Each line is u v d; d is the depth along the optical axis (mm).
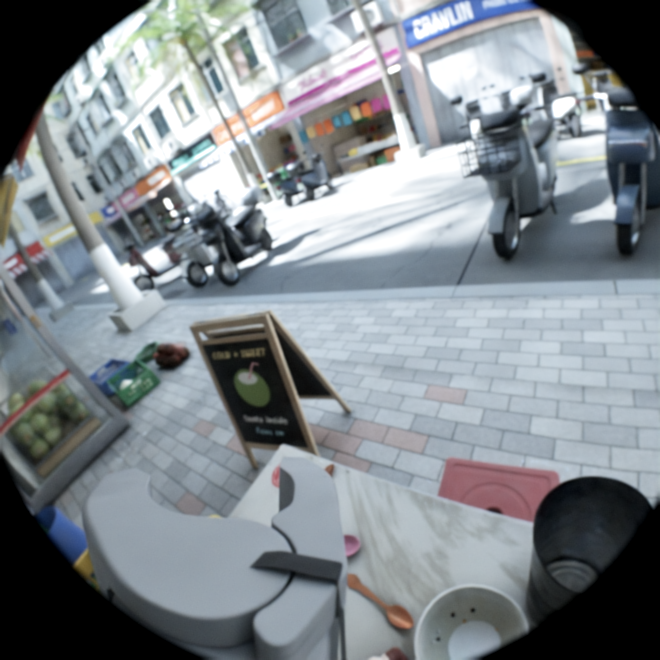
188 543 86
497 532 390
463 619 311
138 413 2457
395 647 297
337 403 1780
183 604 63
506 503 665
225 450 1774
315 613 65
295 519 103
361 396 1760
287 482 143
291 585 74
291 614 65
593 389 1267
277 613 64
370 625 348
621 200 1704
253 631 65
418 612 344
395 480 1281
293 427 1349
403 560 404
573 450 1099
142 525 91
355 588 391
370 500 496
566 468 1058
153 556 78
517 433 1251
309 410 1813
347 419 1655
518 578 335
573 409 1234
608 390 1232
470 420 1389
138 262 5975
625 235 1741
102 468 2002
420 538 421
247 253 4655
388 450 1414
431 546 407
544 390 1366
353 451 1476
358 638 338
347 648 331
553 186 3067
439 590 358
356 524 471
